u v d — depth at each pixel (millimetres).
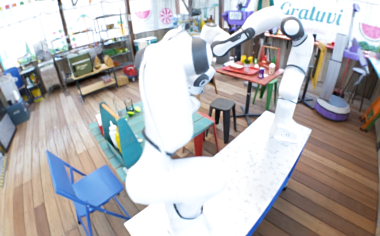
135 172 372
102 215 1285
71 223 1180
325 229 1038
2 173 1550
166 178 361
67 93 3778
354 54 1773
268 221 1201
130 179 368
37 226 1089
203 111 2704
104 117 906
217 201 689
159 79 339
